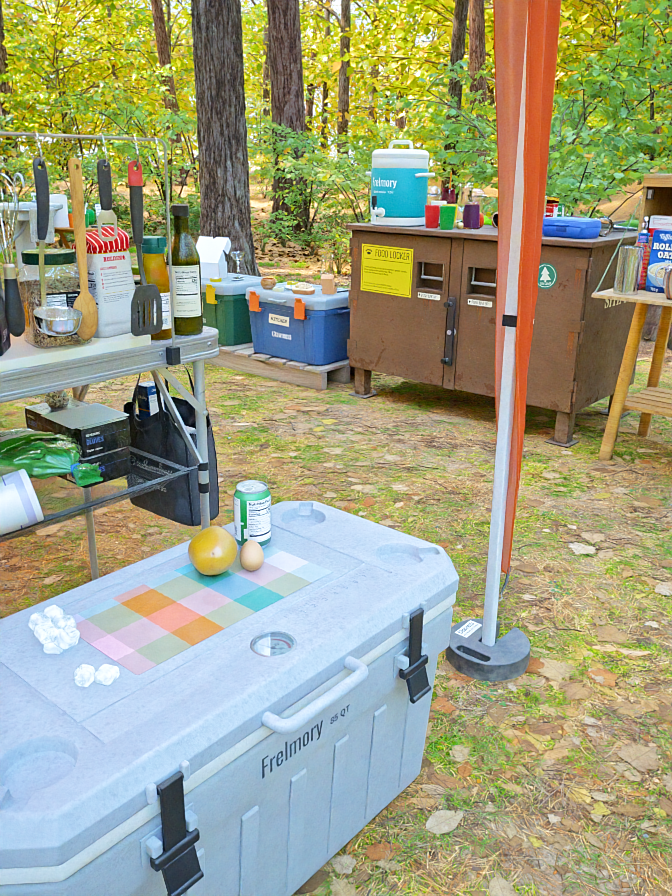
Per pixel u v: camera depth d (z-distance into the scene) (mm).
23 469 1424
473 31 22660
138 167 1364
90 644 1137
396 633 1280
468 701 1769
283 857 1226
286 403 3957
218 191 7239
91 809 867
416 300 3694
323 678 1141
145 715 994
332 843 1330
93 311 1363
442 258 3547
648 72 7869
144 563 1372
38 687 1044
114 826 889
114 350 1433
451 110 9244
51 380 1347
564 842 1401
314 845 1292
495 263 3383
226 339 4646
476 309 3498
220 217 7325
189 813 979
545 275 3249
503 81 1594
